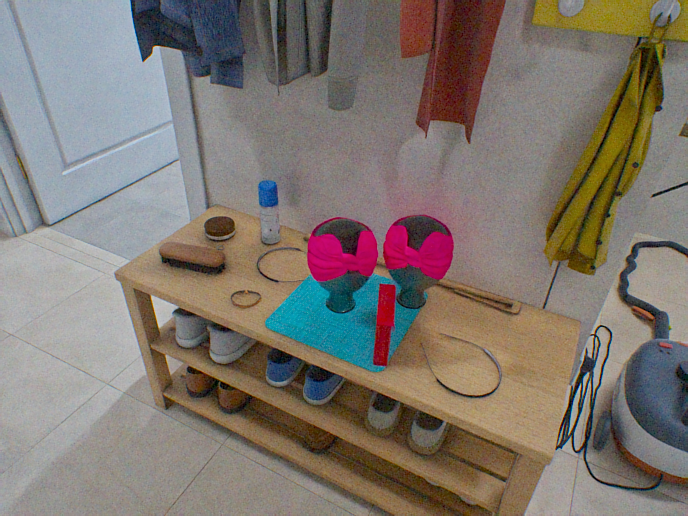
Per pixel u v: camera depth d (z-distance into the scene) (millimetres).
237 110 1166
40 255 1904
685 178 1980
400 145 1018
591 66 796
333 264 903
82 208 2165
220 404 1270
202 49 918
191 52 1057
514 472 845
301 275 1119
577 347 1068
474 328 1000
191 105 1210
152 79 2293
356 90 1001
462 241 1065
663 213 2079
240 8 1029
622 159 770
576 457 1293
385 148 1037
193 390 1299
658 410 1175
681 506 1204
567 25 768
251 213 1320
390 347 947
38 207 2176
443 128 958
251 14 1024
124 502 1165
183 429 1320
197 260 1093
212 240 1217
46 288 1754
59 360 1497
